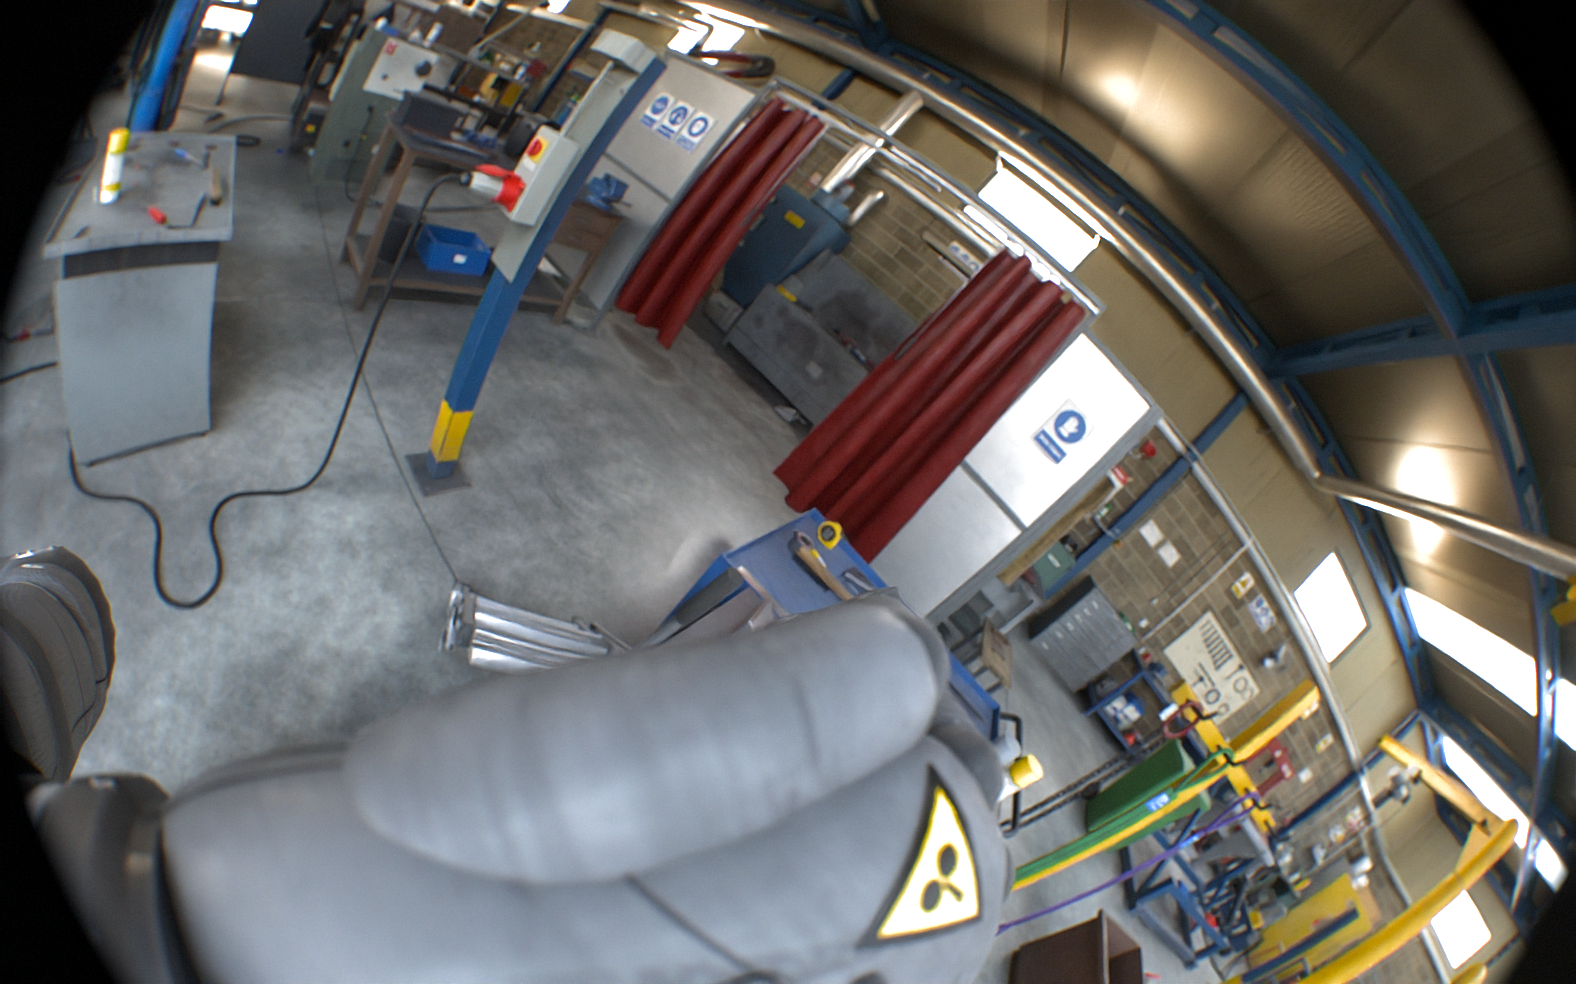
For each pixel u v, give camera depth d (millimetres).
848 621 53
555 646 1124
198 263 462
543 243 1160
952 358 2395
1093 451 2218
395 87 1736
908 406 2531
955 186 2161
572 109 6328
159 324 425
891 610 68
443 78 2663
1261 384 3634
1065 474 2298
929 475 2458
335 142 1682
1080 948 1358
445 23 2021
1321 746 4079
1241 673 4564
